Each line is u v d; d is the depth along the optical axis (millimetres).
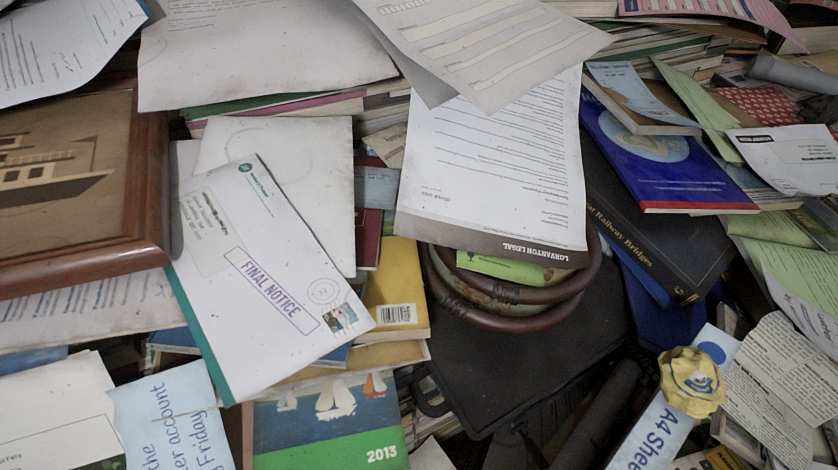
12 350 281
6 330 290
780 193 527
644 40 621
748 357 436
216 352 291
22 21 450
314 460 318
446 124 454
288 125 457
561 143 503
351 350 356
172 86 354
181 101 344
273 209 378
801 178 517
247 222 365
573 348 445
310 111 521
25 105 433
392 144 527
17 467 336
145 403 314
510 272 430
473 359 435
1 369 277
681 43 662
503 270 427
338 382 356
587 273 439
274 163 421
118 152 396
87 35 416
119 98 455
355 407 344
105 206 348
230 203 377
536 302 415
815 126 575
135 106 442
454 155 445
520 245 439
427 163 431
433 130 445
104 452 349
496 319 414
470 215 430
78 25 430
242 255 343
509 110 496
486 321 413
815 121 676
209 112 477
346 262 353
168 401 316
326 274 342
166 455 310
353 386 355
